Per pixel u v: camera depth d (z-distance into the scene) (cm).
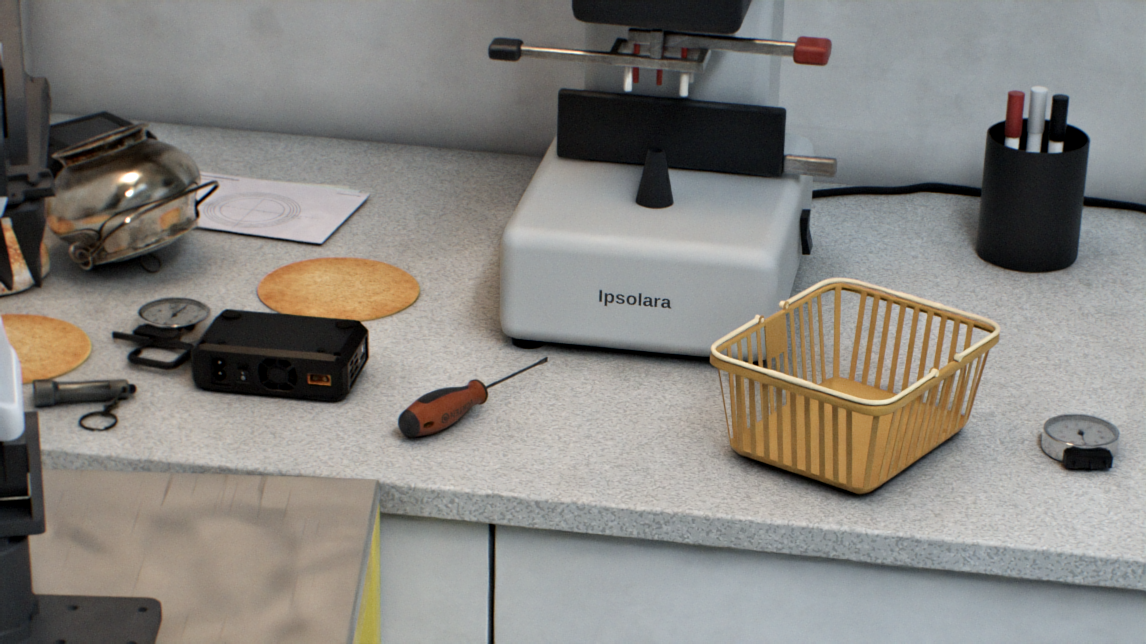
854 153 243.3
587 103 216.3
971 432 201.7
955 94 239.8
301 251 225.0
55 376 202.6
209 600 173.1
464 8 242.0
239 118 249.0
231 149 244.0
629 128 216.8
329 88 246.7
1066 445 197.3
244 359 200.1
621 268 206.0
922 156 242.6
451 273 222.5
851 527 188.2
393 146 246.4
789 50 205.1
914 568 190.4
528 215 208.5
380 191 237.0
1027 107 239.5
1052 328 218.5
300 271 220.7
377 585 189.6
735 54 214.6
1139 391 209.1
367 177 239.7
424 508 191.4
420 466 193.1
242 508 183.7
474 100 245.5
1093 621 190.5
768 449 193.3
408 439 196.6
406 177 240.1
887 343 214.6
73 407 198.6
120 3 245.7
